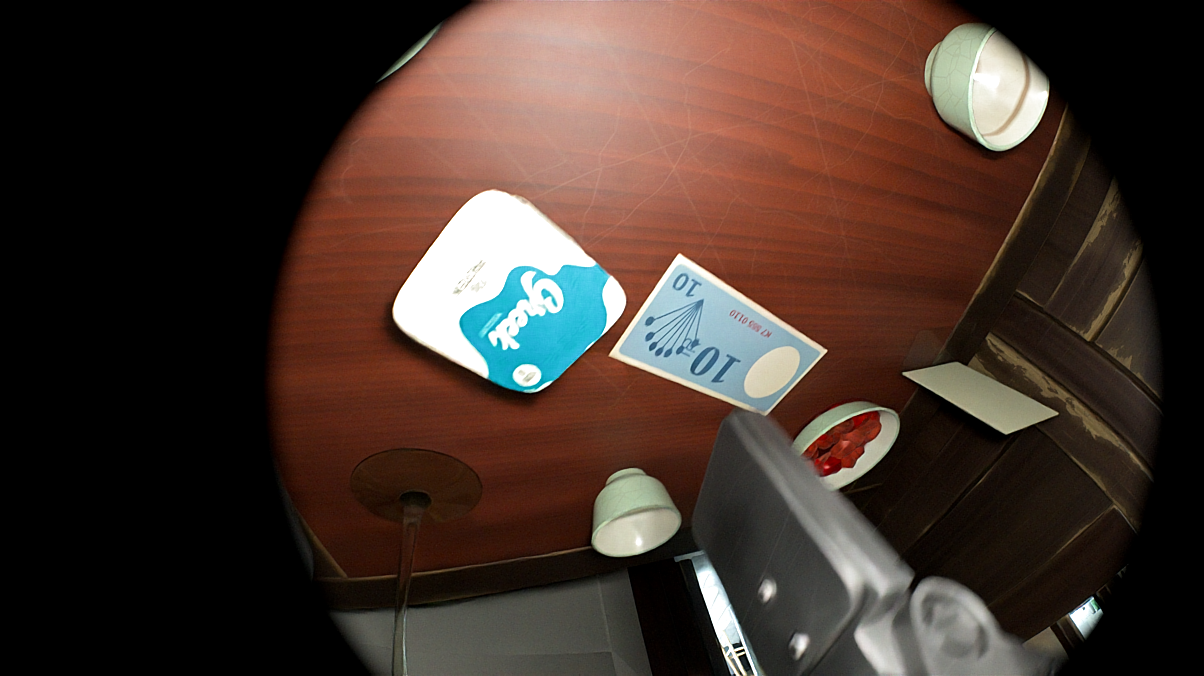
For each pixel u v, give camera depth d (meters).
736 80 0.155
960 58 0.142
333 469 0.202
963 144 0.211
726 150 0.173
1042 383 0.377
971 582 0.479
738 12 0.138
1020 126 0.168
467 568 0.305
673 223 0.187
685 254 0.199
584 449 0.264
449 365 0.192
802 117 0.174
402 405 0.195
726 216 0.194
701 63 0.147
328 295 0.148
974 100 0.181
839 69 0.164
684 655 1.236
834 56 0.160
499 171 0.147
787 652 0.054
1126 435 0.301
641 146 0.160
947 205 0.236
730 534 0.069
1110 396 0.315
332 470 0.202
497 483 0.256
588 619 0.751
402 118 0.122
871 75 0.170
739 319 0.238
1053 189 0.258
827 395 0.321
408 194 0.139
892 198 0.220
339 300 0.152
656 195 0.176
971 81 0.140
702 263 0.206
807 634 0.050
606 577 0.853
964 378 0.321
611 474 0.291
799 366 0.285
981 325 0.336
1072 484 0.367
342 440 0.193
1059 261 0.368
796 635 0.052
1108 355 0.325
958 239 0.259
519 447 0.243
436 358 0.187
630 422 0.263
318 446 0.189
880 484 0.484
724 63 0.149
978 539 0.471
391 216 0.141
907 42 0.163
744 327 0.243
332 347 0.162
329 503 0.215
